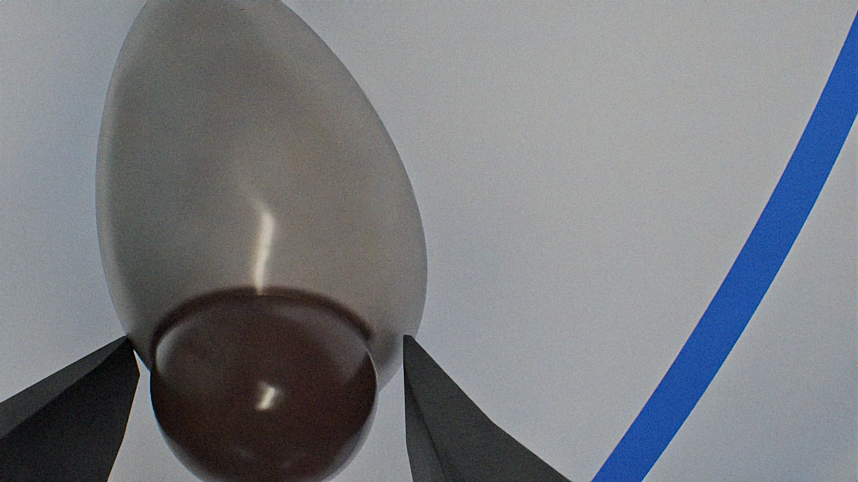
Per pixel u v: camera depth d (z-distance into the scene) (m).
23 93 0.163
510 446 0.083
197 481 0.180
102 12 0.159
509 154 0.163
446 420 0.090
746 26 0.156
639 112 0.161
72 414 0.098
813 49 0.156
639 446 0.175
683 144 0.162
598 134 0.162
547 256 0.167
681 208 0.164
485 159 0.164
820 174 0.162
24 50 0.161
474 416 0.091
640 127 0.161
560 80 0.160
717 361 0.171
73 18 0.159
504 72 0.160
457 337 0.171
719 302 0.168
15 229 0.170
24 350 0.176
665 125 0.161
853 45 0.155
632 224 0.165
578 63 0.159
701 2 0.155
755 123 0.160
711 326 0.169
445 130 0.163
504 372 0.172
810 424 0.174
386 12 0.158
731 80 0.159
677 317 0.169
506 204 0.165
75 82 0.162
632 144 0.162
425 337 0.171
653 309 0.169
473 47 0.159
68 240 0.170
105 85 0.162
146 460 0.180
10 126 0.165
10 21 0.160
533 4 0.157
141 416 0.178
